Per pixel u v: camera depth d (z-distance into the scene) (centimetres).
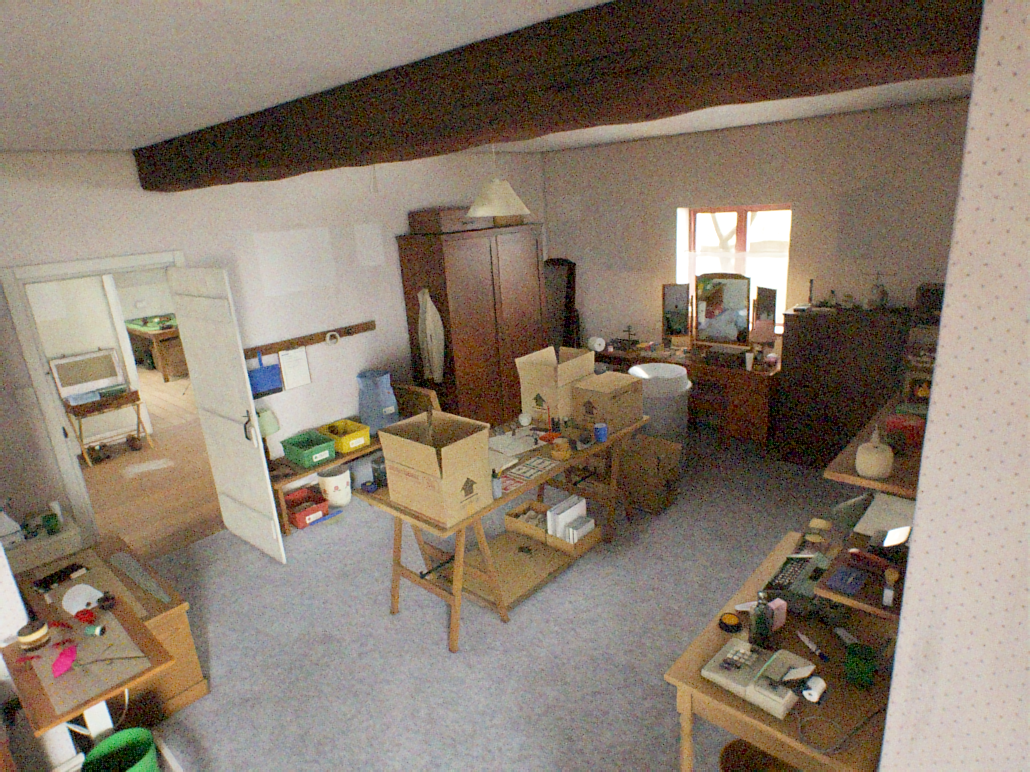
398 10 142.6
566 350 437.3
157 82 198.4
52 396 363.4
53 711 194.4
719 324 548.0
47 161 345.2
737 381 505.9
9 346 345.2
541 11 151.3
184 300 388.3
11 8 123.8
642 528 418.5
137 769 231.5
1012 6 100.7
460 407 526.8
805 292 502.2
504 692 287.9
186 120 277.8
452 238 491.8
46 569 320.0
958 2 105.5
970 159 109.4
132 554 329.0
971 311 115.1
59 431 367.3
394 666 309.1
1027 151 104.1
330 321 490.2
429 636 328.7
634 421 397.3
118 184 371.5
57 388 601.9
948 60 111.9
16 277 341.8
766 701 180.4
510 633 326.7
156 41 153.5
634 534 412.0
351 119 224.5
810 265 494.3
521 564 376.2
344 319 499.2
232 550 427.3
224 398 394.5
